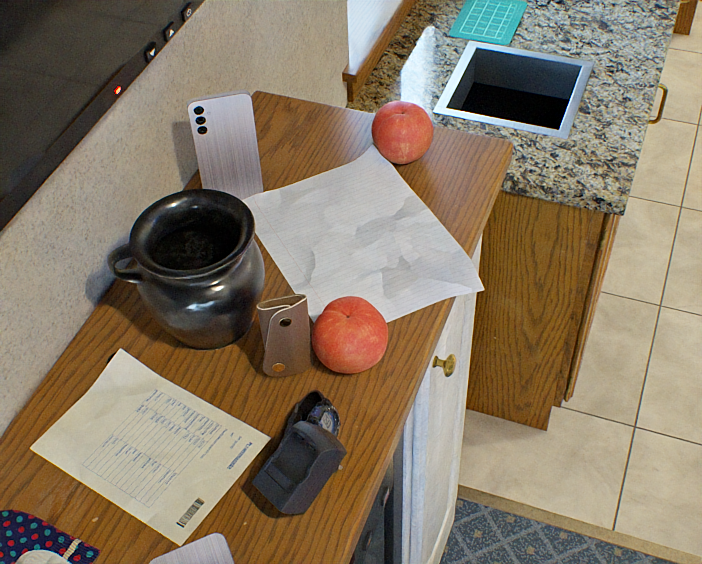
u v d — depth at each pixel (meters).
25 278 1.000
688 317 2.435
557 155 1.747
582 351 2.010
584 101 1.854
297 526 0.936
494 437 2.209
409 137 1.250
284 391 1.048
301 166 1.308
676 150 2.884
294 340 1.021
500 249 1.855
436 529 1.747
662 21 2.035
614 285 2.519
